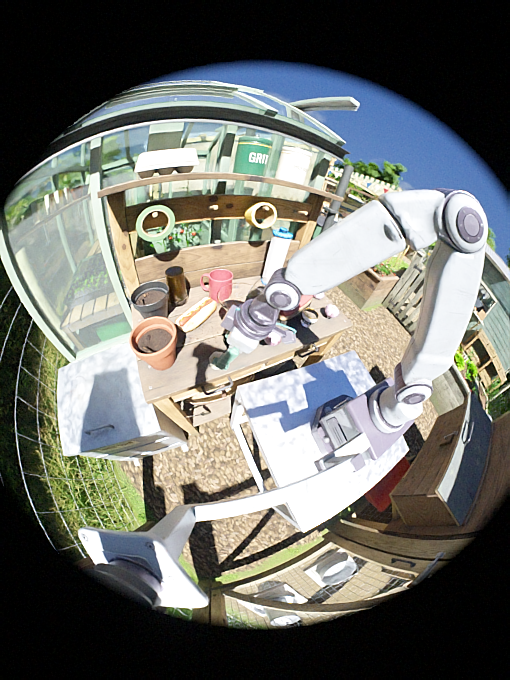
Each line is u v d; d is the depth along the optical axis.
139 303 0.470
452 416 0.603
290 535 0.722
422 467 0.481
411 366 0.221
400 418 0.293
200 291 0.661
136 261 0.462
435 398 1.499
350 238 0.144
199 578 0.367
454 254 0.093
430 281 0.141
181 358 0.485
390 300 2.385
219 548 0.601
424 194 0.073
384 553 0.247
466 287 0.104
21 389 0.540
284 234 0.568
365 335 1.987
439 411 1.441
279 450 0.480
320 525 0.776
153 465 0.886
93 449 0.390
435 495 0.253
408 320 2.195
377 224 0.121
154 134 0.179
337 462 0.245
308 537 0.710
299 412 0.563
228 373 0.488
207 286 0.685
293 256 0.198
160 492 0.783
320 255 0.171
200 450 1.030
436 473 0.361
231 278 0.578
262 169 0.344
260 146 0.273
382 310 2.446
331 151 0.380
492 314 1.502
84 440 0.390
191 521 0.122
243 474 0.982
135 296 0.474
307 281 0.202
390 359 1.838
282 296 0.221
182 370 0.465
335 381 0.656
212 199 0.423
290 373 0.645
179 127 0.192
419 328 0.196
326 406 0.541
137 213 0.341
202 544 0.599
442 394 1.402
